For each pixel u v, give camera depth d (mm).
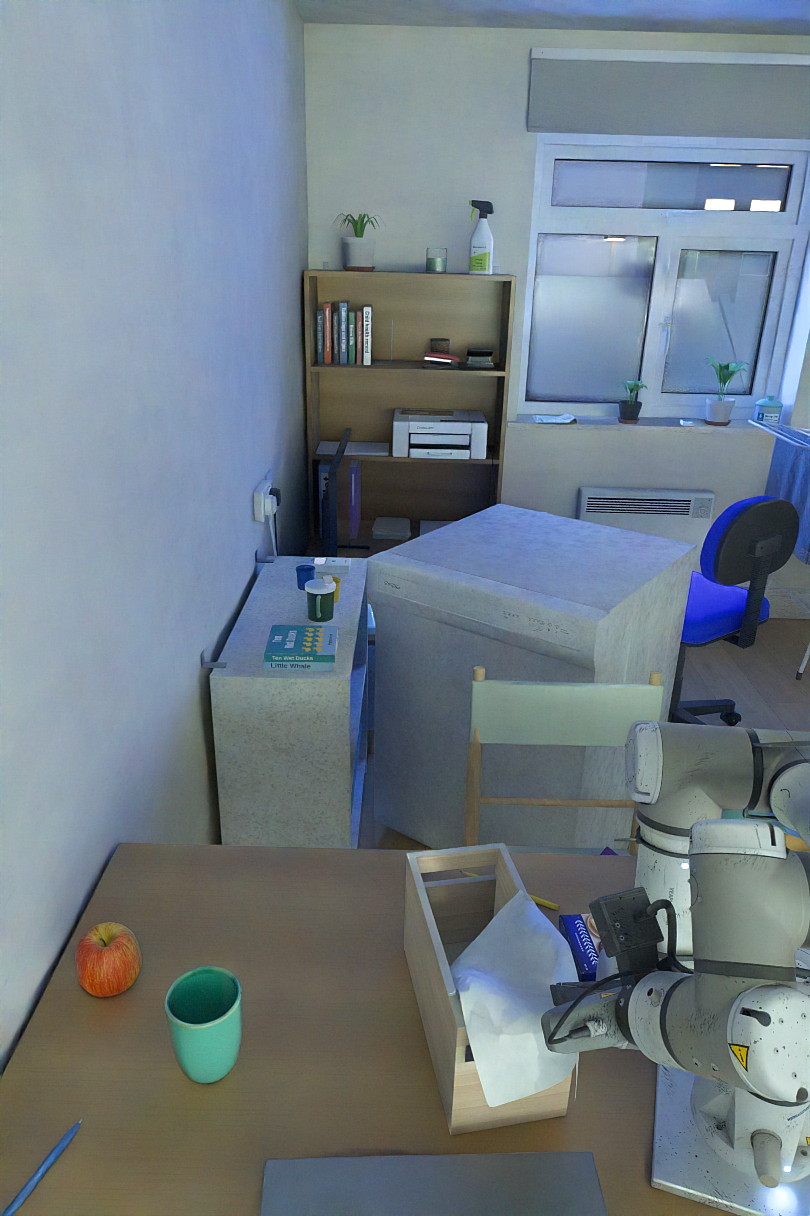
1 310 886
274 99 2523
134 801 1370
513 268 3429
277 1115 871
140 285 1333
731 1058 502
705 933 544
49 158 992
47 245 992
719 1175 812
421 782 2238
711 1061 524
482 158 3275
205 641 1828
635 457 3726
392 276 3147
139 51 1299
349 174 3302
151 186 1375
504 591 1883
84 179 1098
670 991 580
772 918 532
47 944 1044
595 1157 838
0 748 908
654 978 610
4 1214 768
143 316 1352
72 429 1080
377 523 3661
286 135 2770
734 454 3716
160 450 1463
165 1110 873
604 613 1780
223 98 1865
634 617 1941
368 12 2950
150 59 1353
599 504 3723
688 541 3786
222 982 925
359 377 3573
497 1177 795
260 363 2404
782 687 3350
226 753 1833
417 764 2227
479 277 3145
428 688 2120
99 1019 974
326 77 3175
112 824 1268
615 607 1817
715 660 3562
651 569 2034
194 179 1640
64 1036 952
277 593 2191
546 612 1806
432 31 3115
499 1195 780
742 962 523
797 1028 497
